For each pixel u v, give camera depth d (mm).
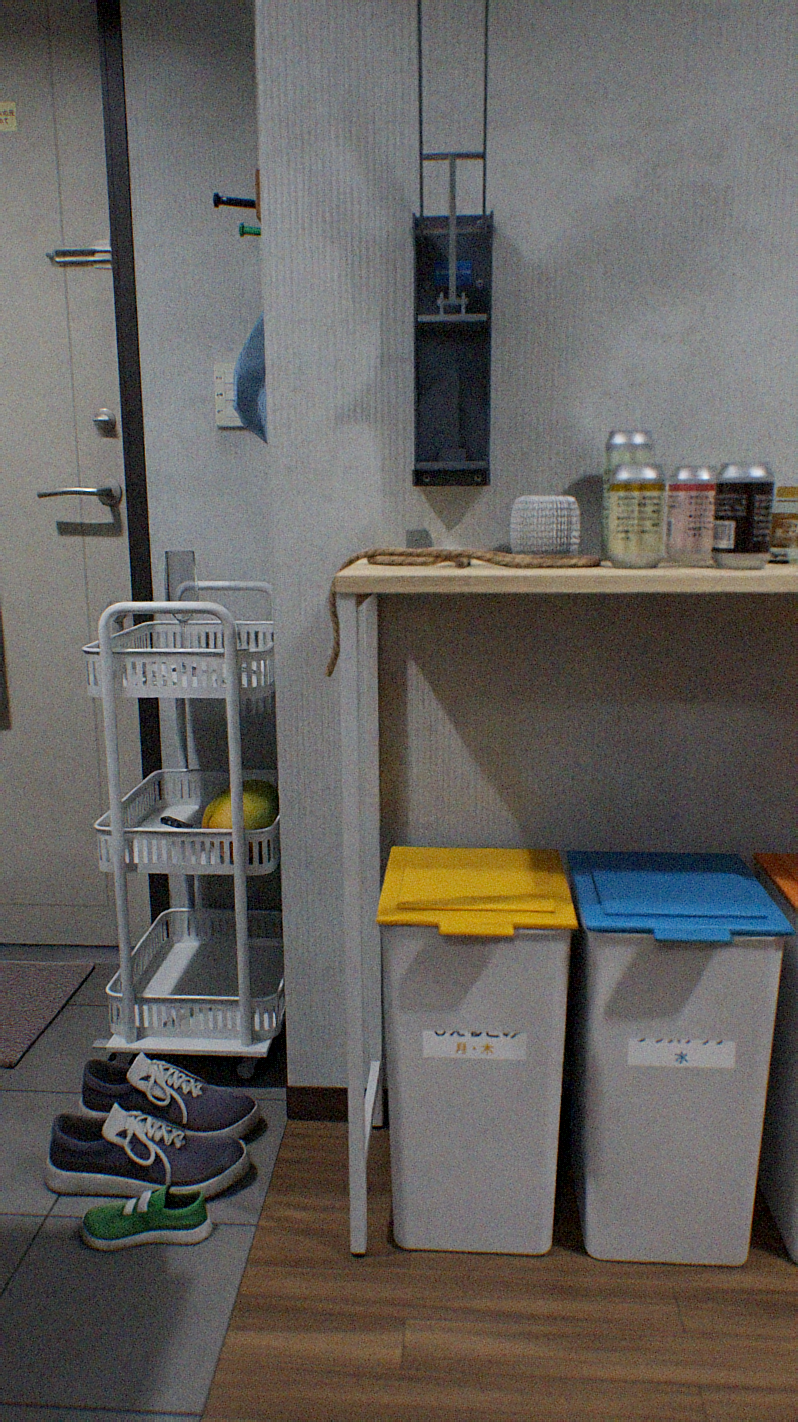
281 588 1484
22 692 2179
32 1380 1170
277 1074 1787
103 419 2022
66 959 2235
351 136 1354
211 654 1615
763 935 1222
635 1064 1272
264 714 2094
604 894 1304
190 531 2028
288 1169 1534
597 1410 1126
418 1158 1331
